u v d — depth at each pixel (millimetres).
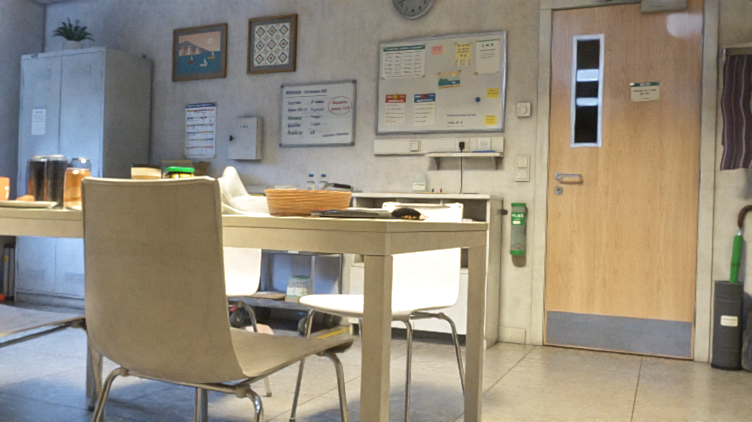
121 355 1327
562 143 3953
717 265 3608
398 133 4367
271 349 1517
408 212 1681
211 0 5023
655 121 3745
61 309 4841
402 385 2933
